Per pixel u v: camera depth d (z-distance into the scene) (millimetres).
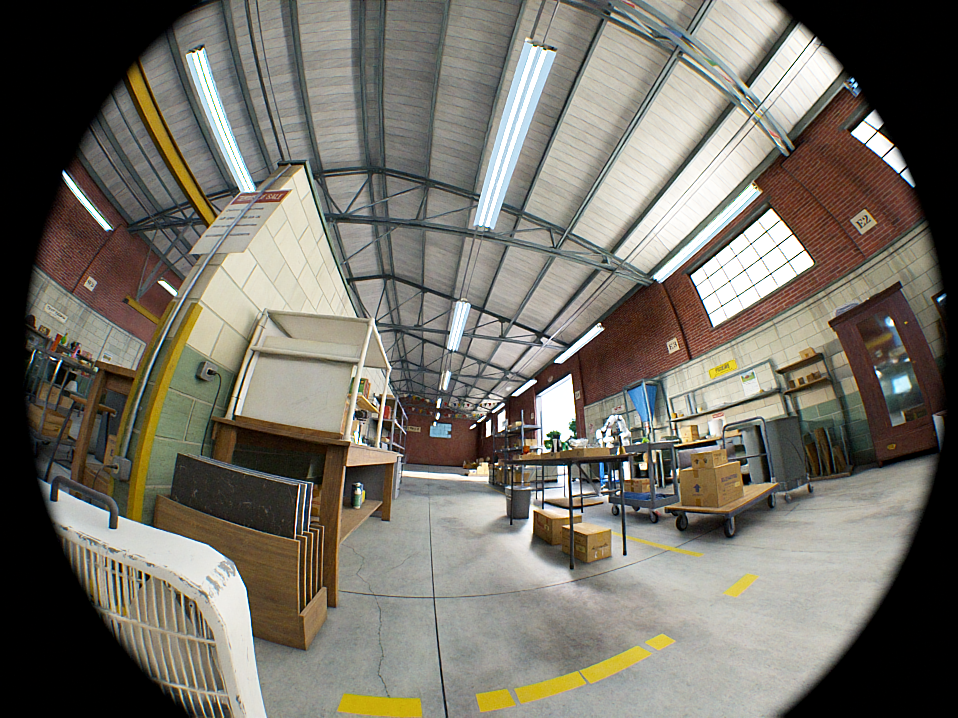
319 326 1264
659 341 5432
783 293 2510
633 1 930
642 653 425
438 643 570
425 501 3559
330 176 4747
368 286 9358
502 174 2559
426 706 296
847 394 1458
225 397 898
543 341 10193
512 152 2319
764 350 2825
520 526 2284
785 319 2454
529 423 13233
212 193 3549
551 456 1862
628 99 2634
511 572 1205
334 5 1497
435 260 7817
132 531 103
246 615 162
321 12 1533
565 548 1494
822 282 1838
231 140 1578
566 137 3631
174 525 399
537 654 514
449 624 688
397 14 1939
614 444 6131
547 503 3618
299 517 626
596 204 4682
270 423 921
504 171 2521
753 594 481
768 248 2765
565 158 4016
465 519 2561
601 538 1347
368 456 1270
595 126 3274
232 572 179
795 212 2062
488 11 1871
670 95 2278
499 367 13289
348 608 680
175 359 584
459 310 5377
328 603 658
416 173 5132
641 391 5073
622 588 877
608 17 1523
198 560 144
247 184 2224
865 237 1038
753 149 2254
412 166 4970
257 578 445
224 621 113
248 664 117
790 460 1393
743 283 3359
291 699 203
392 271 8665
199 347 713
